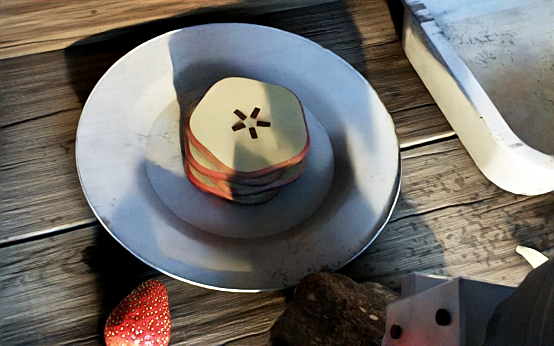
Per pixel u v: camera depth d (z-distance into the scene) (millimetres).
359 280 434
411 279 341
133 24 496
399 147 464
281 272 410
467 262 449
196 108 442
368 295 395
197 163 431
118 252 424
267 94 455
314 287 383
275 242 424
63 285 409
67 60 491
